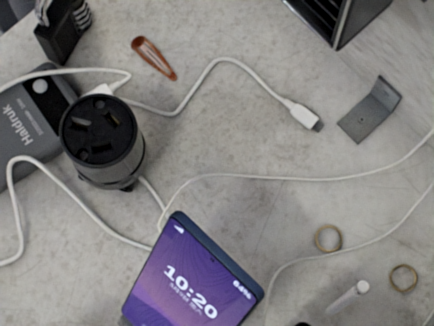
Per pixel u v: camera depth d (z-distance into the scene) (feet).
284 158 2.332
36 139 2.270
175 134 2.347
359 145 2.339
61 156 2.335
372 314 2.239
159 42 2.406
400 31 1.974
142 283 1.970
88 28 2.408
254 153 2.335
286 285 2.256
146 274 1.934
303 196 2.308
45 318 2.239
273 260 2.271
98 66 2.391
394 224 2.291
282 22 2.419
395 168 2.325
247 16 2.423
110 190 2.313
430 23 1.835
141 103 2.357
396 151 2.335
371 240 2.271
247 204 2.304
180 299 1.896
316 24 1.871
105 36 2.411
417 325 2.232
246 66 2.378
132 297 2.041
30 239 2.285
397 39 2.016
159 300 1.962
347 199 2.306
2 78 2.384
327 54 2.397
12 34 2.413
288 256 2.273
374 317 2.237
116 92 2.374
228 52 2.399
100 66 2.391
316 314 2.239
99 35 2.411
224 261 1.709
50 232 2.289
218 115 2.359
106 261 2.271
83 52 2.400
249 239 2.283
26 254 2.276
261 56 2.397
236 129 2.350
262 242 2.281
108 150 2.029
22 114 2.286
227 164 2.328
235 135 2.346
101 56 2.398
